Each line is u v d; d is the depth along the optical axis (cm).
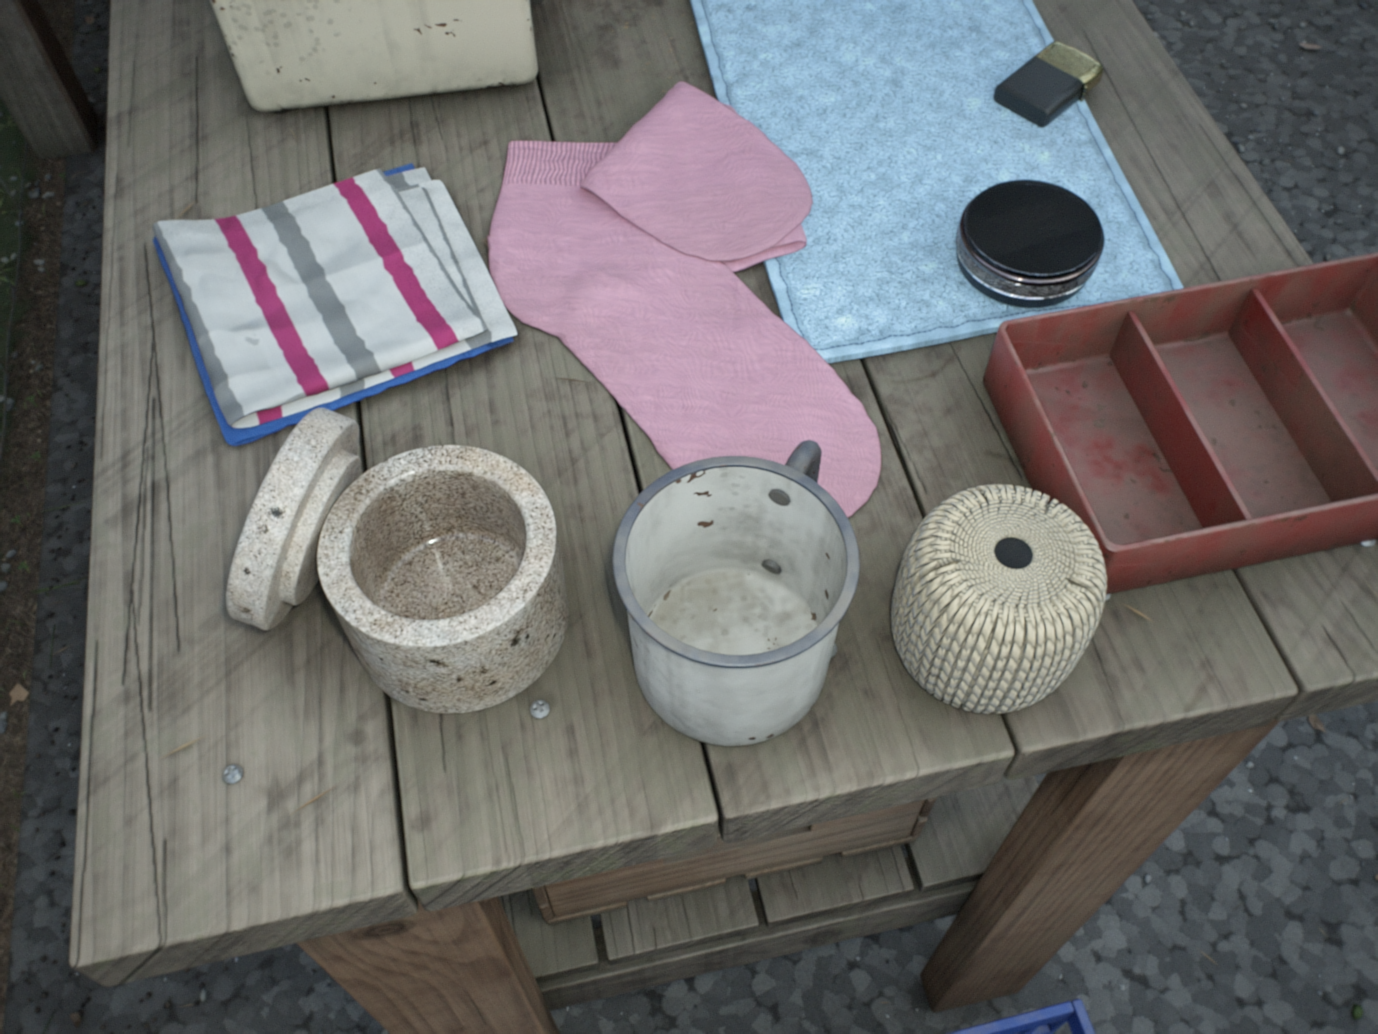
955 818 99.4
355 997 70.2
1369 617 51.7
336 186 65.7
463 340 59.0
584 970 94.5
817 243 63.1
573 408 57.9
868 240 63.2
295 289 60.9
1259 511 54.2
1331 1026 118.2
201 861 46.3
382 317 60.0
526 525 47.4
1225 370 58.5
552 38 73.1
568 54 72.3
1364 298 59.4
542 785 47.8
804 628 51.0
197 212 65.2
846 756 48.4
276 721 49.4
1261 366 57.5
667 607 51.5
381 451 56.6
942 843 98.3
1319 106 190.1
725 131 66.6
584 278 61.9
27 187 181.8
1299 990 120.0
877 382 58.8
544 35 73.2
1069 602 44.0
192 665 50.7
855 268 62.1
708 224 63.5
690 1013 118.9
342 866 46.2
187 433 57.2
